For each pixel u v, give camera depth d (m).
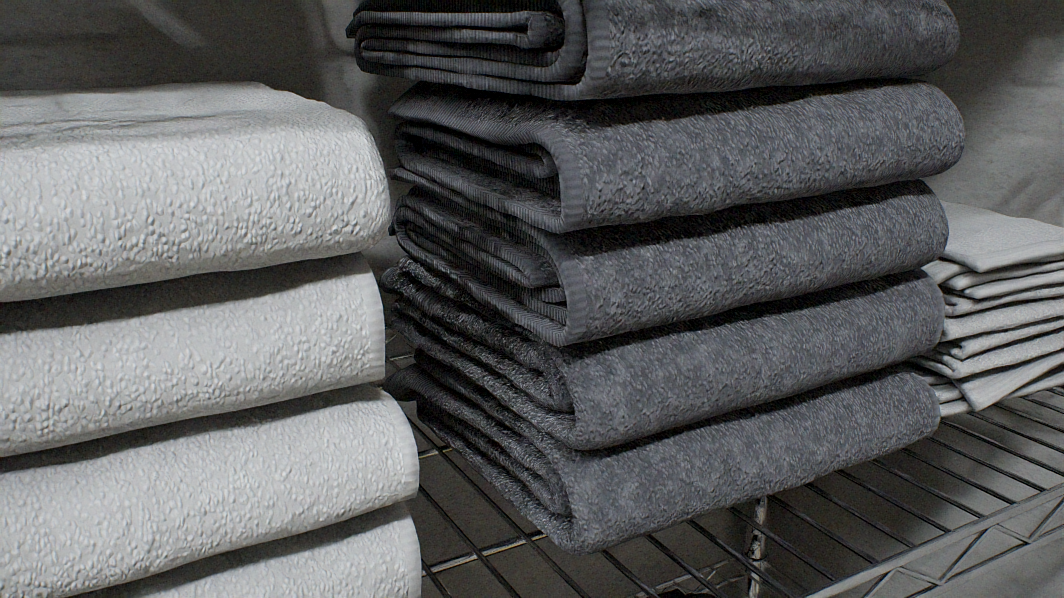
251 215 0.282
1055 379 0.576
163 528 0.295
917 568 0.844
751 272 0.398
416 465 0.338
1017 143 0.695
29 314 0.278
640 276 0.367
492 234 0.423
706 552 0.995
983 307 0.519
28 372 0.268
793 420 0.447
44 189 0.254
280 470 0.315
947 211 0.614
